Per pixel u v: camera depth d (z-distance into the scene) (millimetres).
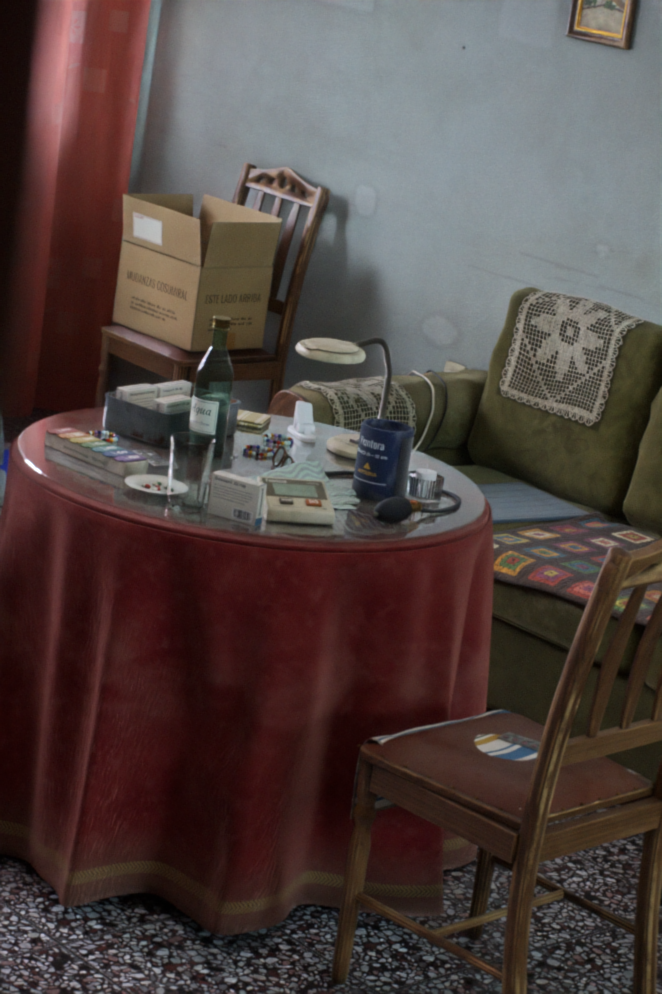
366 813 4207
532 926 4645
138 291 7037
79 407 7828
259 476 4398
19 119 341
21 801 4562
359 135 6994
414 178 6842
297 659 4268
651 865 4223
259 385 7407
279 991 4244
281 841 4344
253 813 4294
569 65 6383
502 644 5506
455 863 4829
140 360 7019
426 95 6781
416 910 4520
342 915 4265
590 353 5931
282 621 4245
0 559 4489
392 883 4496
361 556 4282
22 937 4304
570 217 6423
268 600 4239
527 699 5460
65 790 4438
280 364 7100
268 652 4252
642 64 6201
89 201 7653
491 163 6619
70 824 4427
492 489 5968
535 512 5819
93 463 4517
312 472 4593
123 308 7093
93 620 4344
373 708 4393
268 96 7271
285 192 7146
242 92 7357
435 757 4134
